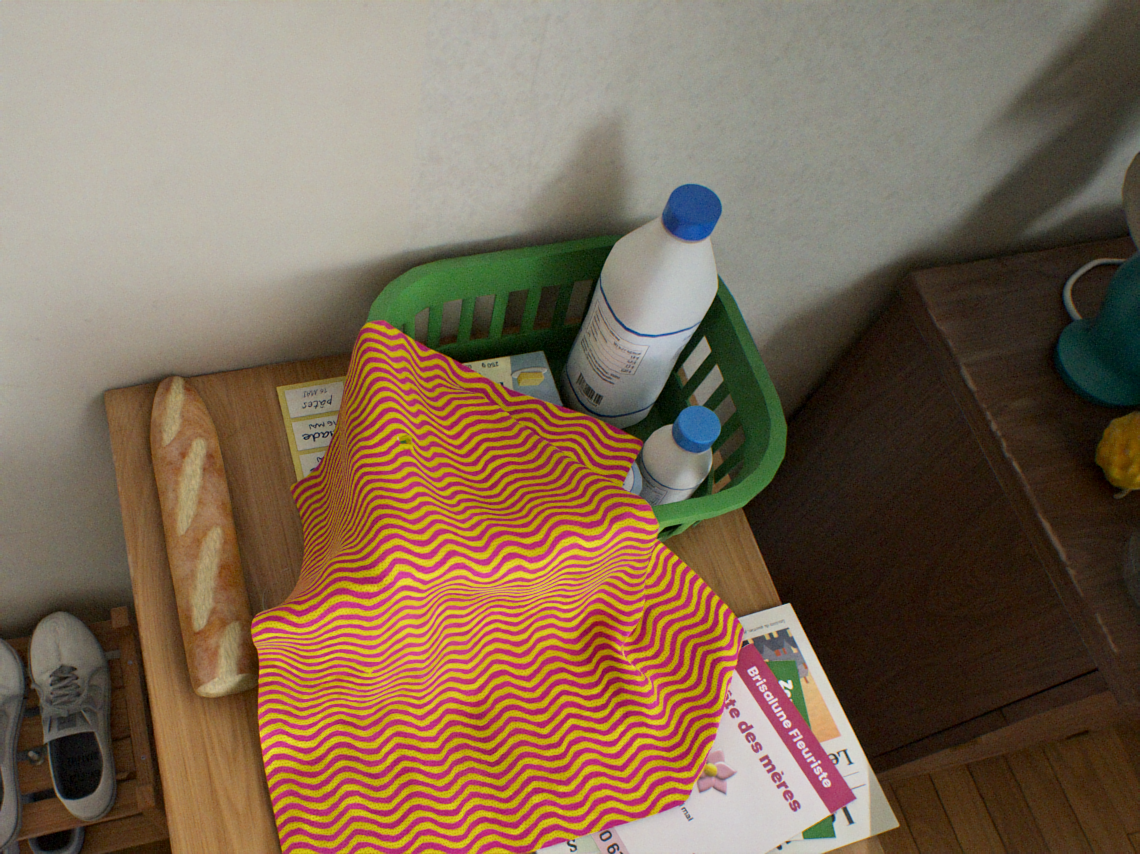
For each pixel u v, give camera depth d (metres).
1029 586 0.938
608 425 0.819
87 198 0.678
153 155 0.657
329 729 0.759
